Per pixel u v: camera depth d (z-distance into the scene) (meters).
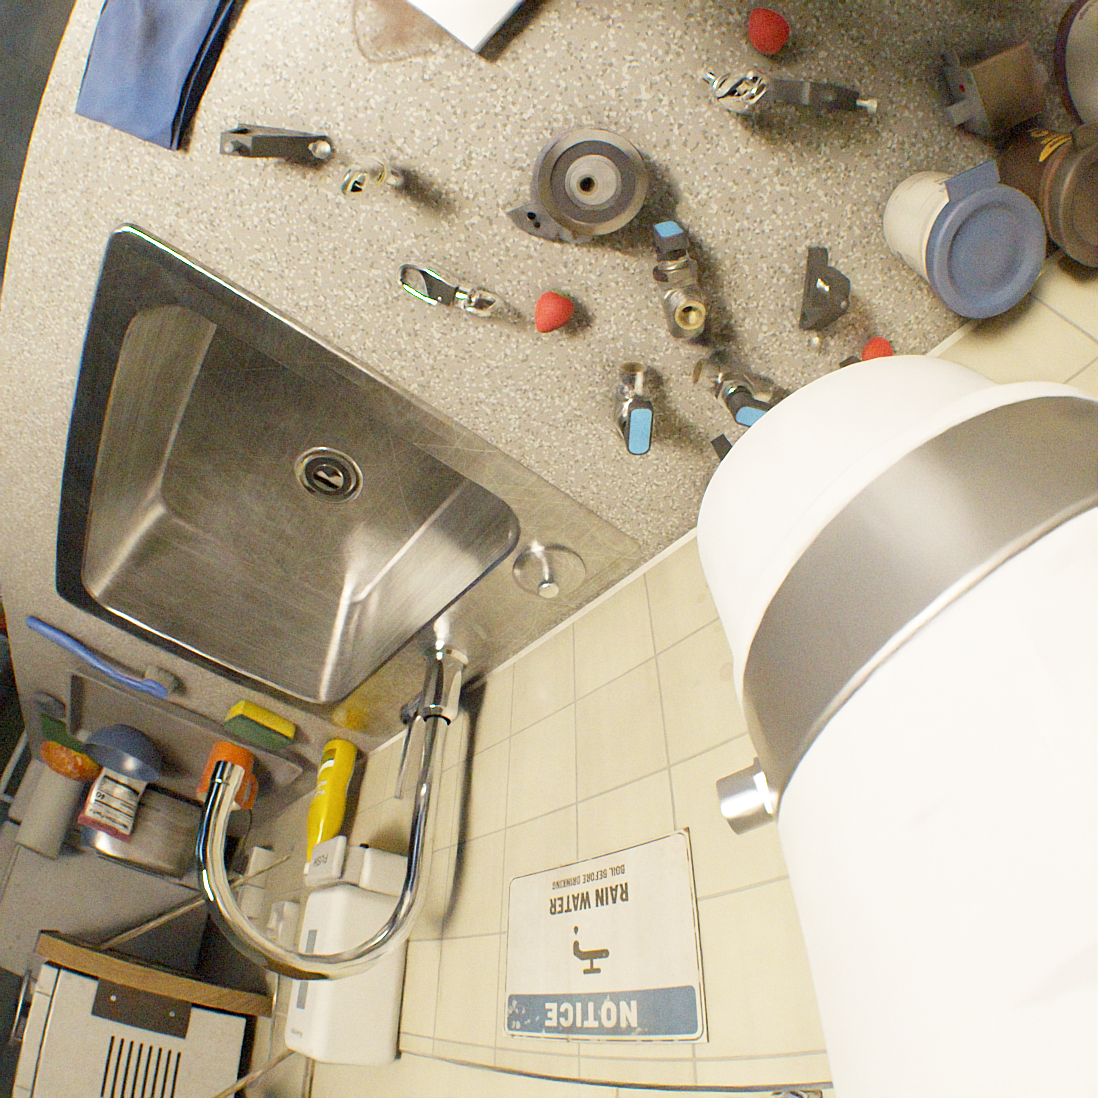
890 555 0.050
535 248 0.324
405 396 0.399
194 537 0.727
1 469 0.441
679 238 0.271
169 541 0.698
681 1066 0.256
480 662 0.646
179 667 0.694
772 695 0.063
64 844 1.073
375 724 0.773
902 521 0.051
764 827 0.308
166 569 0.678
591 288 0.342
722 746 0.364
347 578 0.805
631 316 0.356
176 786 1.080
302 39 0.226
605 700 0.485
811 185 0.283
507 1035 0.361
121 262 0.310
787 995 0.239
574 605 0.567
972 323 0.332
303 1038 0.419
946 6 0.189
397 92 0.254
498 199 0.301
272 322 0.352
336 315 0.355
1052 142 0.204
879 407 0.082
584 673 0.528
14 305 0.322
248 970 0.872
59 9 0.626
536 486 0.458
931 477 0.050
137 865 0.982
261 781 0.982
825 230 0.303
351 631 0.802
